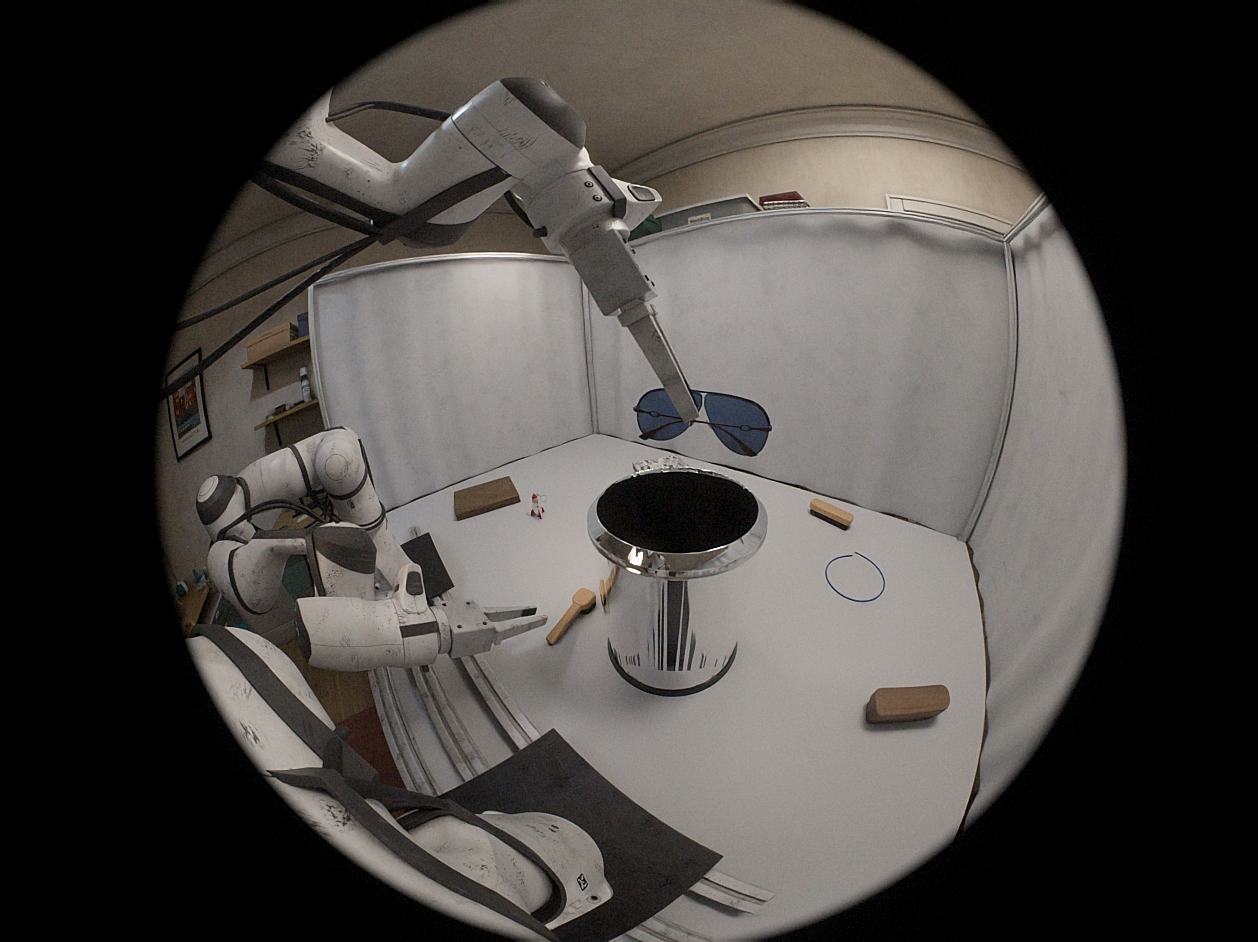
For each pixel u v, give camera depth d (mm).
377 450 862
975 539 509
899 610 443
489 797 181
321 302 519
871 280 591
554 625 530
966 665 245
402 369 866
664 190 1252
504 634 363
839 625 459
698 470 458
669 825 186
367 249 921
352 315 642
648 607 306
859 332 683
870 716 254
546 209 188
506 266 1041
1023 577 210
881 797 128
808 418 909
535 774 229
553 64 321
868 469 792
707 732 321
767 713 333
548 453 1423
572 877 72
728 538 463
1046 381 186
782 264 758
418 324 863
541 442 1454
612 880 92
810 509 857
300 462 324
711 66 355
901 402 652
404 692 327
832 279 674
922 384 593
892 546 633
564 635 508
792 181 816
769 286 824
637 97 589
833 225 585
